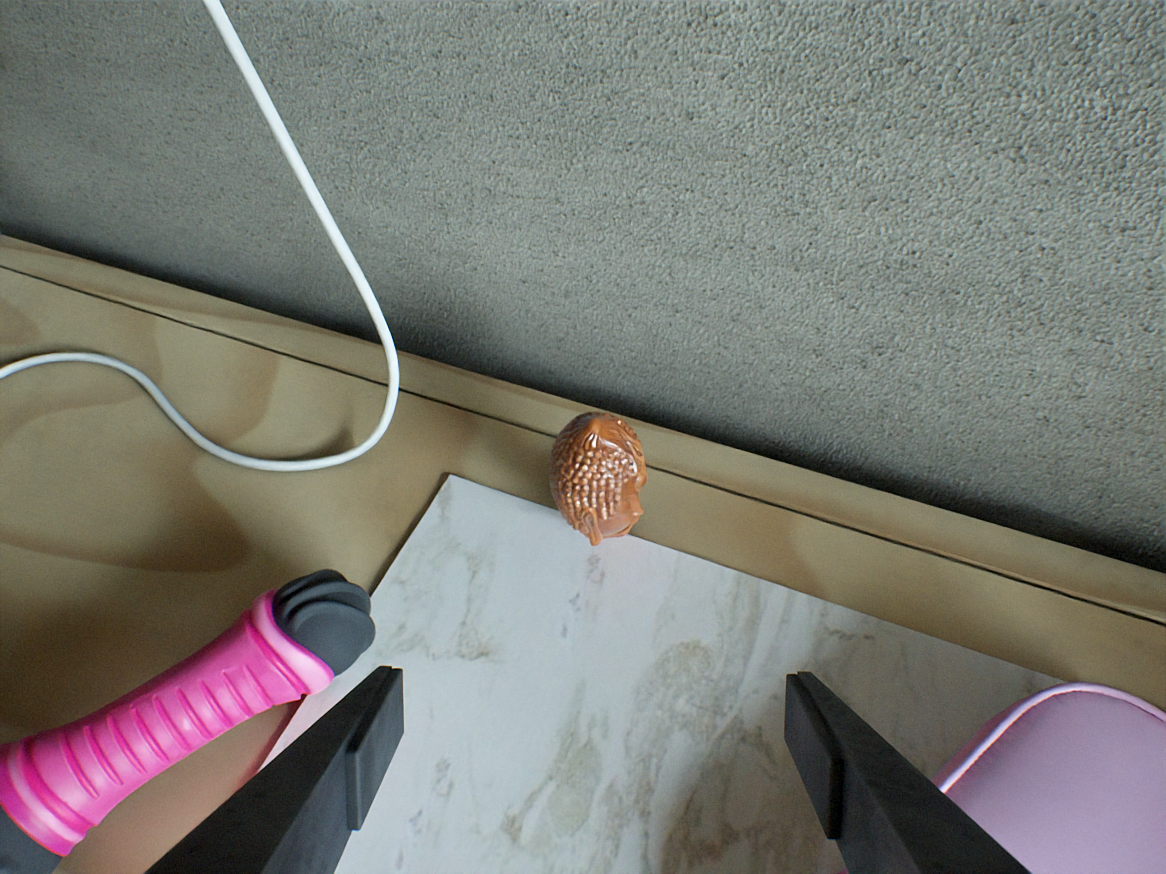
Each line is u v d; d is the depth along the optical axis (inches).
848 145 12.95
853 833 5.08
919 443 16.78
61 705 15.68
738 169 14.03
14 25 18.92
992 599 15.34
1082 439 15.09
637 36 13.08
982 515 17.50
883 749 5.26
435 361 19.97
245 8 15.86
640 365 18.50
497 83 14.76
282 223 20.09
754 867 13.05
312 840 4.75
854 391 16.49
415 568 16.64
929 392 15.75
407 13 14.49
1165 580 15.28
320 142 17.61
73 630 16.58
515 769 14.22
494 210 16.97
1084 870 11.41
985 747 12.59
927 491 17.66
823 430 17.62
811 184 13.68
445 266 18.80
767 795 13.64
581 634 15.53
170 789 14.60
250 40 16.38
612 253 16.50
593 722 14.57
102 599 16.94
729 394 18.00
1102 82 10.94
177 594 16.86
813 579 15.87
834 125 12.82
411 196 17.65
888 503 16.69
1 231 26.14
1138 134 11.20
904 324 14.89
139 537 17.74
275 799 4.65
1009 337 14.21
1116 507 15.89
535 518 17.08
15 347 21.48
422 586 16.40
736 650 15.10
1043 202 12.36
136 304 22.06
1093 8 10.40
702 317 16.74
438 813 13.91
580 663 15.21
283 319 21.25
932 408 16.00
